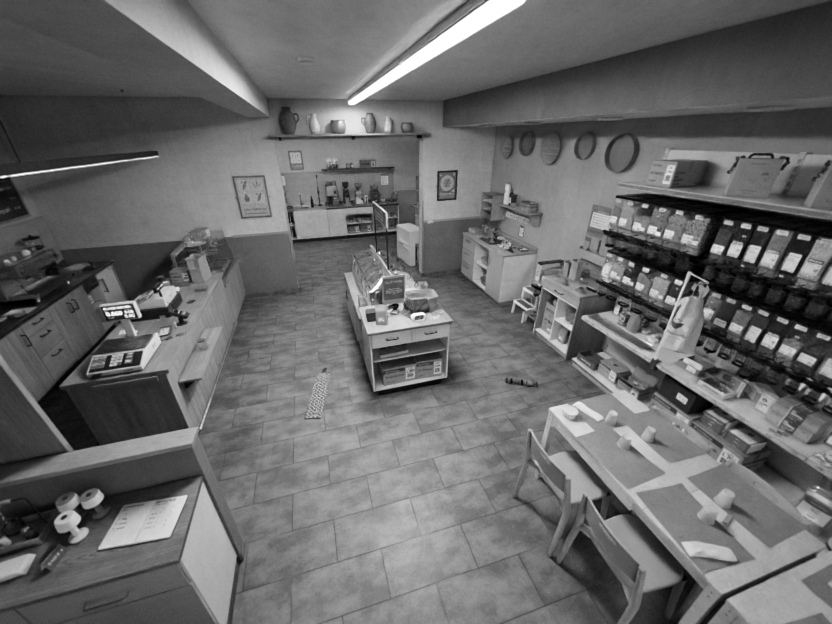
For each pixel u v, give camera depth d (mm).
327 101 5108
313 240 9357
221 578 1947
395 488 2757
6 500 1496
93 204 4882
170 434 1811
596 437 2253
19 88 3658
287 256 5966
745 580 1527
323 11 1550
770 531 1712
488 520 2518
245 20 1653
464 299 5914
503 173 5956
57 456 1694
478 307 5633
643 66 2344
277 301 5941
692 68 2061
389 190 9826
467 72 3107
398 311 3642
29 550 1539
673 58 2155
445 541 2392
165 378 2735
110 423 2776
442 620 2002
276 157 5250
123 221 5073
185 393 3028
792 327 2424
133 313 2830
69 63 2514
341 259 7934
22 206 4457
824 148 2268
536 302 5006
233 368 4225
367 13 1583
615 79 2559
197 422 3194
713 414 2806
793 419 2278
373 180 9581
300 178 9046
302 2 1443
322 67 2791
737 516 1780
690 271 2923
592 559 2279
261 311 5606
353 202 9684
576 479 2318
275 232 5727
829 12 1516
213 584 1832
